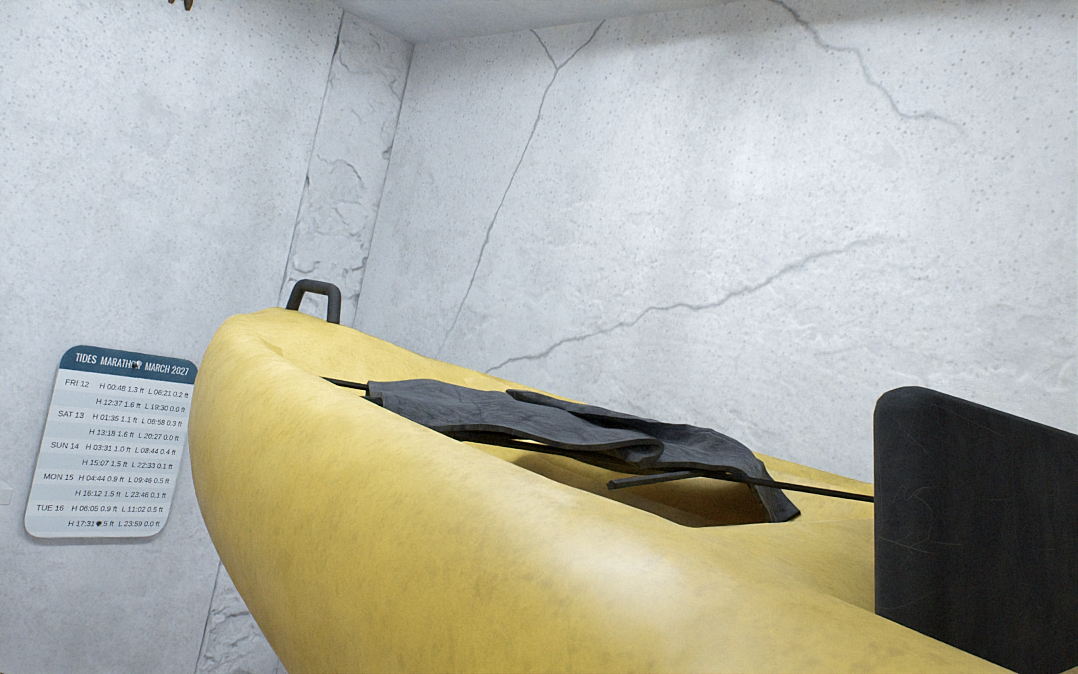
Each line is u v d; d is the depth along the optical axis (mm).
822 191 1124
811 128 1150
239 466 617
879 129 1087
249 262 1584
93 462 1421
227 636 1651
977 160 1003
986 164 995
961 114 1023
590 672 320
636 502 927
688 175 1269
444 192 1634
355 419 547
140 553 1509
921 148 1048
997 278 967
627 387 1277
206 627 1622
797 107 1169
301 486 526
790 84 1182
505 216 1512
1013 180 973
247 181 1562
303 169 1636
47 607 1413
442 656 376
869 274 1064
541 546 373
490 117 1583
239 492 605
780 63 1198
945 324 995
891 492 417
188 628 1588
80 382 1393
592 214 1380
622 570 345
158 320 1481
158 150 1447
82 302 1393
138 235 1441
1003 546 466
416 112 1735
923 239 1028
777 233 1157
